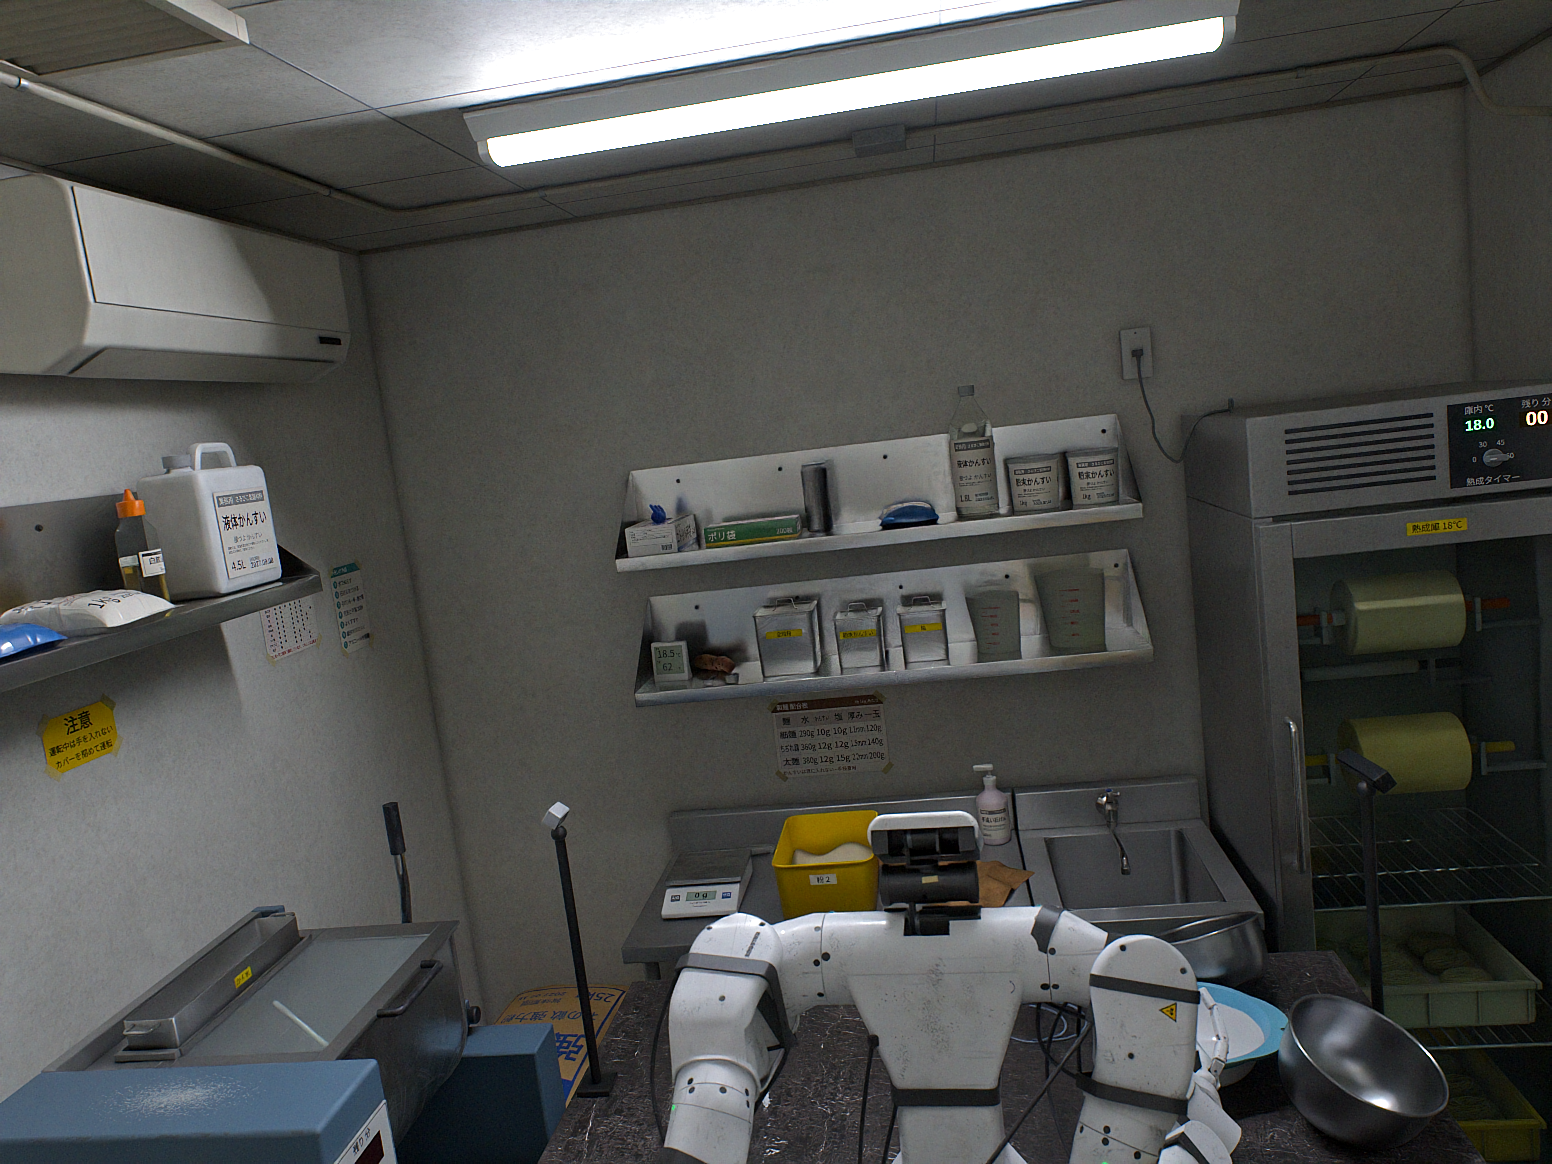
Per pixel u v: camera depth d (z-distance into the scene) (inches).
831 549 106.52
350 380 114.44
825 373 114.28
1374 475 86.46
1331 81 96.64
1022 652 108.50
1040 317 110.76
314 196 93.03
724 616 119.34
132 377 75.31
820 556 117.19
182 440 87.66
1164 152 107.04
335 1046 67.32
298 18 56.62
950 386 112.88
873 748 119.51
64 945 71.37
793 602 115.70
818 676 108.98
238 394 95.45
